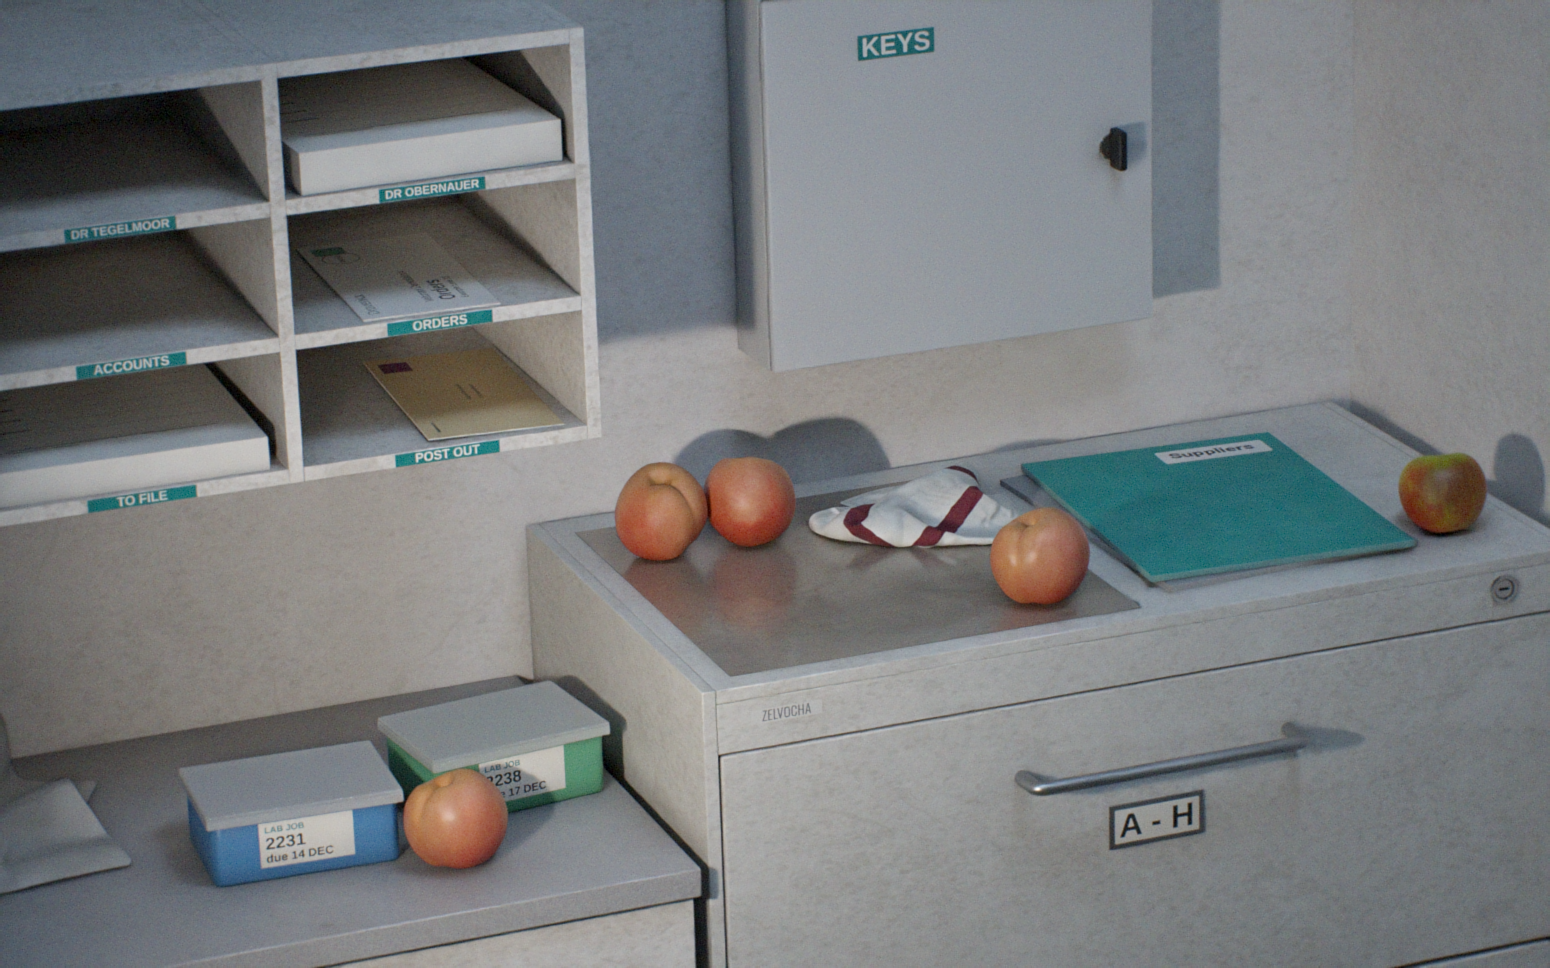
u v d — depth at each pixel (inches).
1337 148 163.67
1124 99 156.09
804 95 151.71
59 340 137.89
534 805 146.44
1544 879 154.53
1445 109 157.00
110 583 151.65
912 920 145.93
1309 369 166.01
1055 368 162.18
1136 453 159.75
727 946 143.85
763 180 152.53
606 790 147.76
